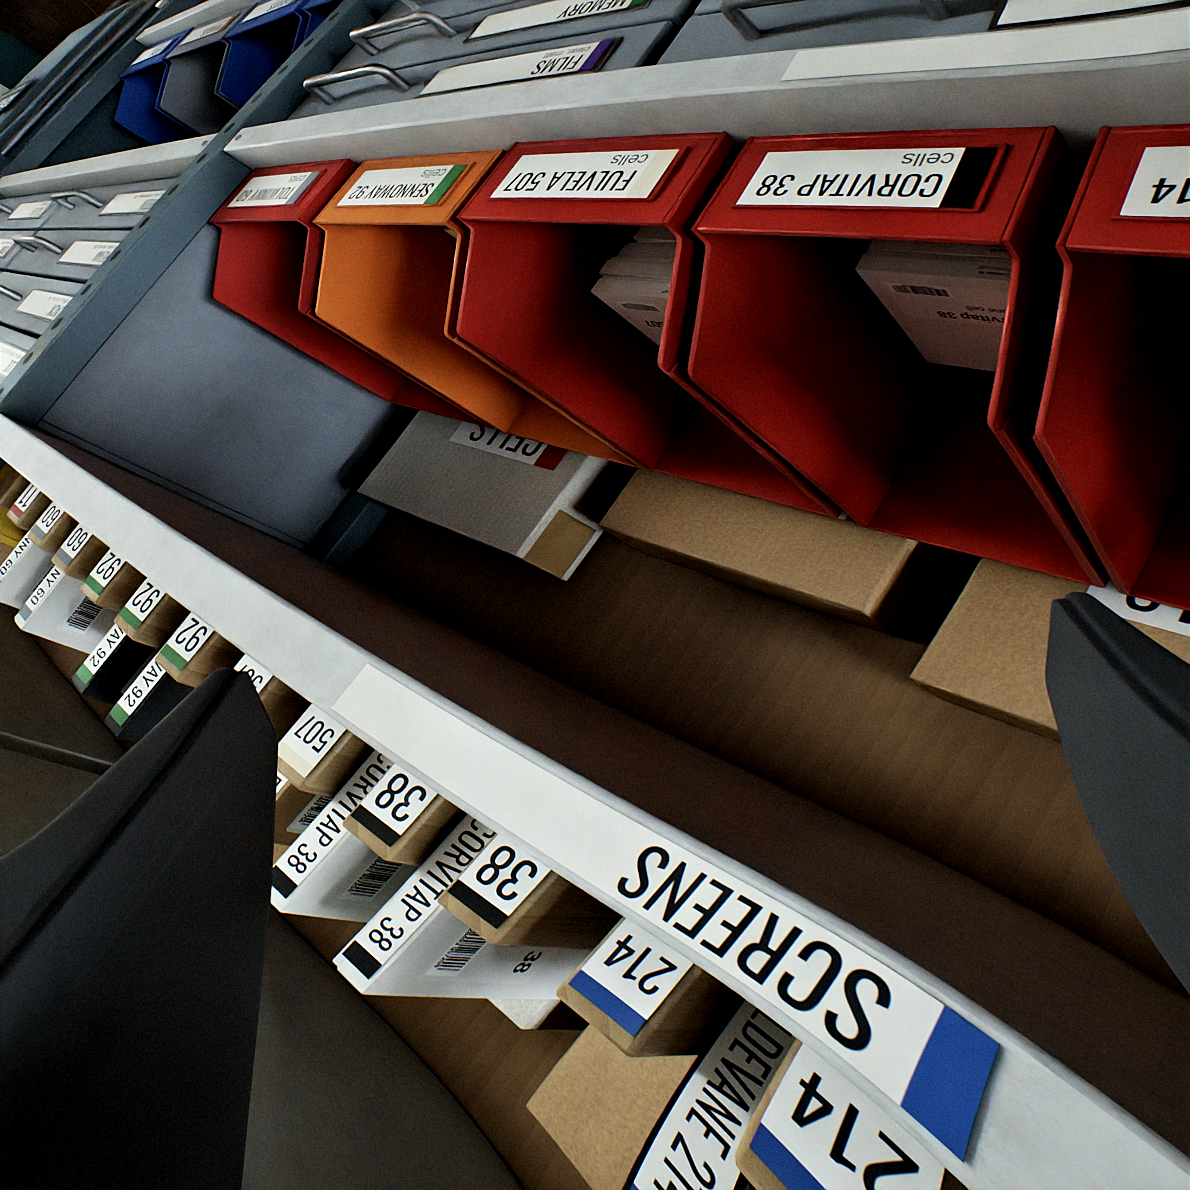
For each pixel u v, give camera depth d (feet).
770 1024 0.658
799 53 1.172
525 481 2.372
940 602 1.664
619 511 2.109
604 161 1.479
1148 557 1.219
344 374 2.778
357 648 1.048
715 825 0.771
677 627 2.057
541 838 0.738
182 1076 0.214
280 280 2.637
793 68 1.162
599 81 1.476
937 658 1.408
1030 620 1.333
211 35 4.034
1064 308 0.881
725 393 1.360
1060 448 0.936
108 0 7.817
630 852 0.677
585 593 2.297
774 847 0.767
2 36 9.722
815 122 1.197
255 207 2.355
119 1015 0.199
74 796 2.423
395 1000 1.811
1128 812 0.191
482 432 2.594
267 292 2.626
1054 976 0.708
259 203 2.339
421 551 2.784
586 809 0.731
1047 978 0.680
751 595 1.981
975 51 0.949
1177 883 0.181
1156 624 1.193
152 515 1.548
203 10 4.222
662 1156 0.650
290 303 2.662
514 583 2.471
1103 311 0.940
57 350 2.438
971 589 1.442
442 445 2.674
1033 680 1.270
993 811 1.345
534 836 0.744
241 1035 0.242
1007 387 0.948
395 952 0.890
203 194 2.539
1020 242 0.917
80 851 0.214
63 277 3.024
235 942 0.252
